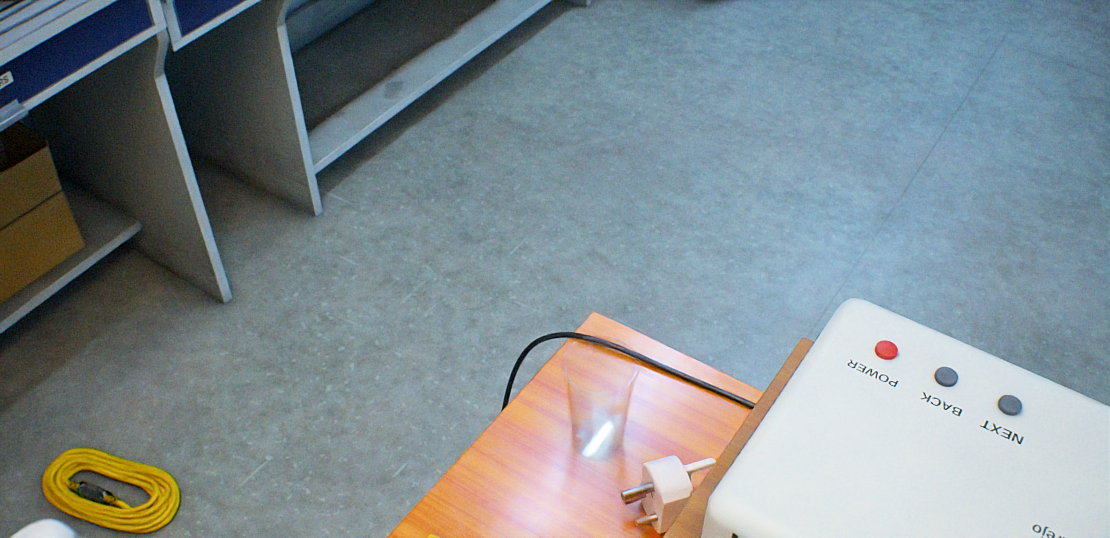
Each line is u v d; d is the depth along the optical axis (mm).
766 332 2091
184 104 2381
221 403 1949
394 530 895
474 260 2238
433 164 2475
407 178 2437
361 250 2259
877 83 2741
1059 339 2077
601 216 2343
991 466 650
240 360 2028
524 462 948
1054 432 669
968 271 2222
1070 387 1985
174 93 2378
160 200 2023
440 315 2121
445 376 2004
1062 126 2617
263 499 1796
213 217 2336
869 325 740
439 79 2551
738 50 2848
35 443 1871
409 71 2549
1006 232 2315
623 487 929
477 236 2293
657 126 2589
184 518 1763
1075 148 2549
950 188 2426
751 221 2334
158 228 2110
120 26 1581
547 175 2447
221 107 2291
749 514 629
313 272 2209
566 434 972
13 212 1901
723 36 2900
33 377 1987
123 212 2167
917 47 2878
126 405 1941
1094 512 623
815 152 2519
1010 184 2440
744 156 2505
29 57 1460
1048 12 3047
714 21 2959
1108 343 2069
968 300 2158
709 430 975
